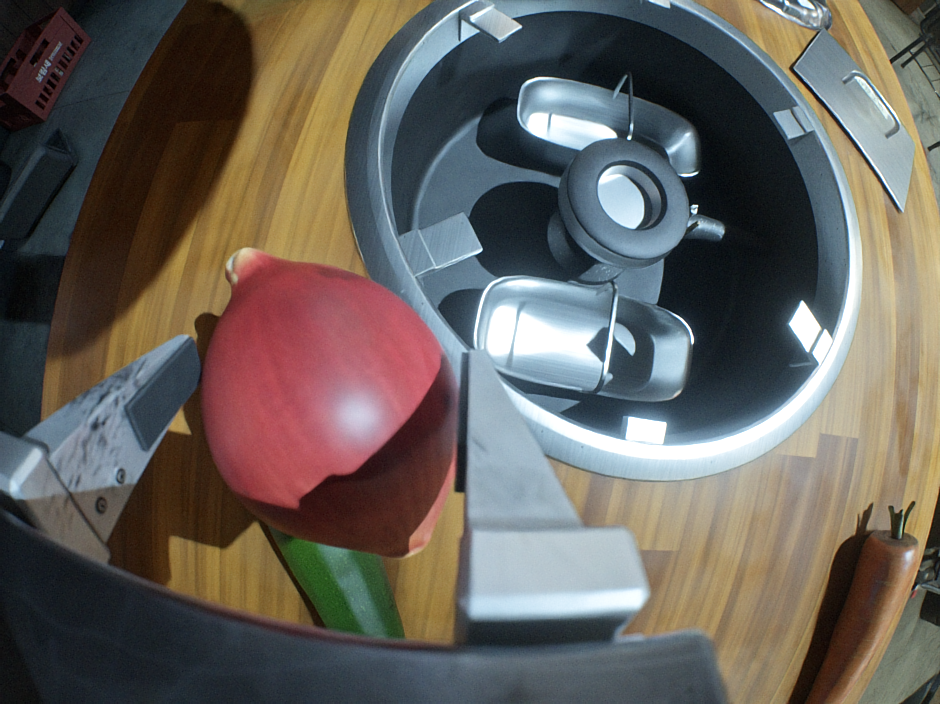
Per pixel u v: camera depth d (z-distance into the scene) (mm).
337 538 96
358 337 91
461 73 319
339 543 99
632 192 315
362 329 93
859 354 233
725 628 215
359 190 224
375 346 92
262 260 110
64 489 54
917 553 165
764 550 220
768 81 256
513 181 407
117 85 971
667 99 368
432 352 105
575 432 218
